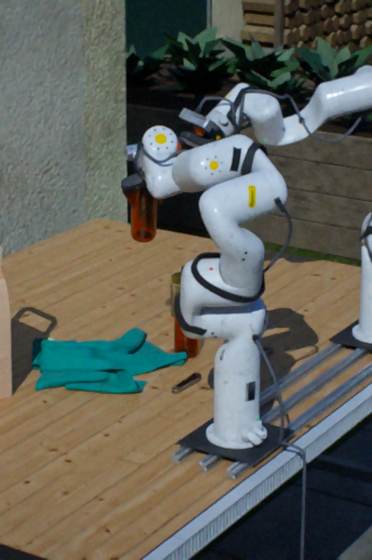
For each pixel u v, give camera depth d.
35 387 3.401
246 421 3.054
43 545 2.727
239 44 8.059
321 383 3.406
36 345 3.619
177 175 2.961
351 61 7.581
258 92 3.485
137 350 3.630
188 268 2.909
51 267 4.238
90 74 4.847
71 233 4.547
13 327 3.785
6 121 4.524
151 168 3.121
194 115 3.445
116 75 4.972
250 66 7.917
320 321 3.828
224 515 2.875
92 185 4.964
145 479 2.979
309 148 6.916
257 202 2.797
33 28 4.557
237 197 2.784
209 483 2.963
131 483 2.963
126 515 2.836
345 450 5.003
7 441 3.147
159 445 3.128
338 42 11.160
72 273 4.188
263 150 2.910
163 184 3.107
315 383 3.391
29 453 3.092
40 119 4.664
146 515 2.836
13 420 3.247
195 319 2.966
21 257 4.324
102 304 3.947
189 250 4.389
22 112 4.582
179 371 3.511
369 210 6.831
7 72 4.488
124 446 3.124
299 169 6.975
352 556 4.333
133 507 2.867
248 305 2.985
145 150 3.129
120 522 2.810
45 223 4.780
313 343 3.682
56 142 4.755
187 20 9.978
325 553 4.349
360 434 5.122
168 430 3.199
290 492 4.714
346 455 4.966
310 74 7.747
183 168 2.912
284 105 7.764
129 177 3.288
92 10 4.796
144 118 7.380
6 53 4.469
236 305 2.929
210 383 3.443
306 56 7.661
